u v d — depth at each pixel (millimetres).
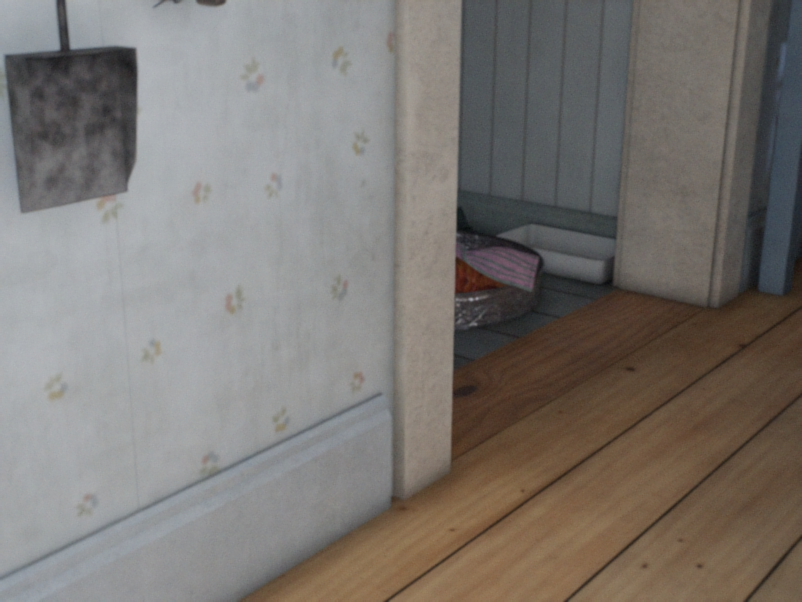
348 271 1325
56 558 1051
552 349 2032
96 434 1070
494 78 2690
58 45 952
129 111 977
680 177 2238
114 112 979
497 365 1954
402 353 1423
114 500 1105
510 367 1945
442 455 1539
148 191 1060
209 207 1126
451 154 1410
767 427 1718
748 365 1965
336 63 1234
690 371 1935
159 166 1065
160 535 1141
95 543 1082
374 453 1412
